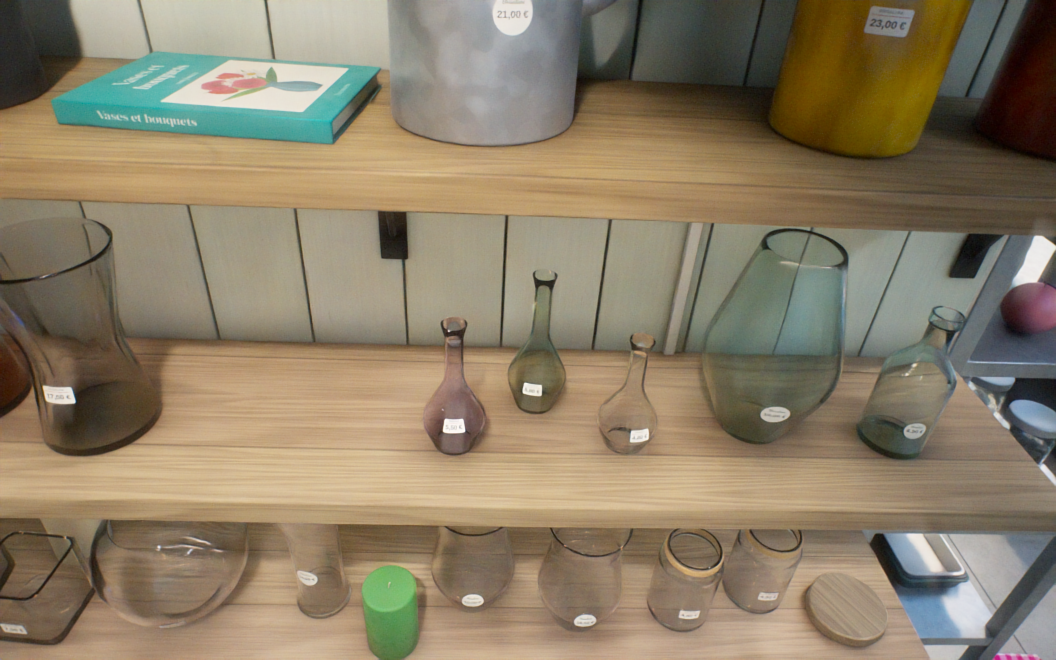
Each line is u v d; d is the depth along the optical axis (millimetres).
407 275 735
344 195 430
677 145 486
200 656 783
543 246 721
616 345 796
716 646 826
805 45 473
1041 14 483
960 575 1364
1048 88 486
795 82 487
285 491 600
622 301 761
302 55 605
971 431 711
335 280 737
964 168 480
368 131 477
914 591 1363
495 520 610
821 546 956
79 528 852
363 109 516
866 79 453
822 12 455
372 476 620
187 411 676
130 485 596
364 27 593
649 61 615
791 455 669
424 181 426
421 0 421
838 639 833
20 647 780
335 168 422
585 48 608
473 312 764
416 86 454
